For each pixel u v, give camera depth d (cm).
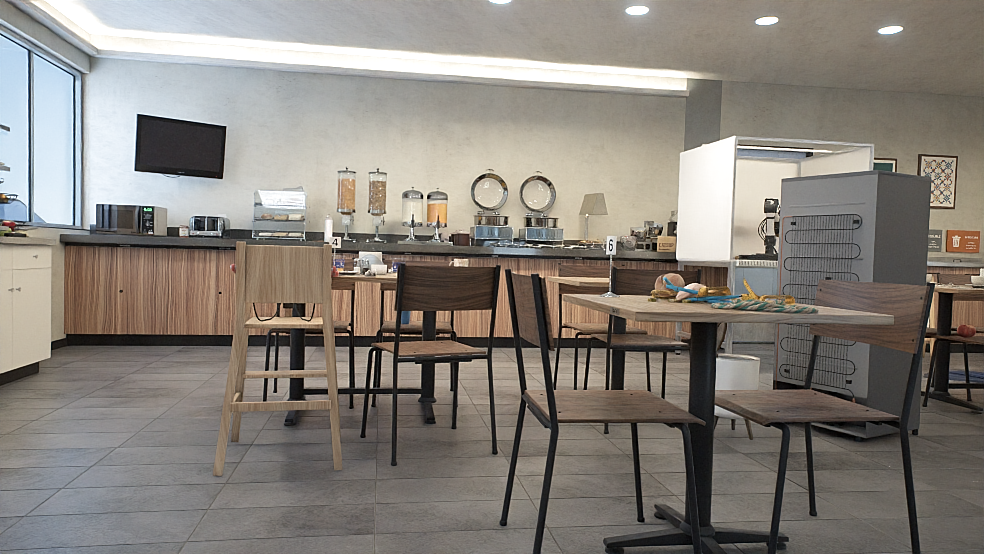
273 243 612.9
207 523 225.4
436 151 693.4
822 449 335.5
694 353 211.8
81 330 600.0
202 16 580.6
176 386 441.3
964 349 472.2
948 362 453.0
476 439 334.1
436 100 691.4
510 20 565.8
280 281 282.8
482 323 653.9
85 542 209.7
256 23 593.6
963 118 782.6
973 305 722.0
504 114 702.5
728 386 347.2
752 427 374.9
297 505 242.7
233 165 664.1
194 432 334.1
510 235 661.4
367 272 350.2
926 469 308.8
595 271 462.0
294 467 284.5
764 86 744.8
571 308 666.8
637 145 725.5
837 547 221.0
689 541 213.3
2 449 300.9
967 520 248.9
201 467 281.8
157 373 484.2
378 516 234.5
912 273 360.4
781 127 749.6
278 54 666.5
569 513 242.0
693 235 616.0
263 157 668.0
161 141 616.4
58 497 245.9
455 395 349.2
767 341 762.9
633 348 357.3
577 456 310.7
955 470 308.9
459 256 649.9
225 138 648.9
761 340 761.6
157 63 650.3
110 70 644.4
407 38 621.3
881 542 226.3
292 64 659.3
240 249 277.2
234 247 618.4
